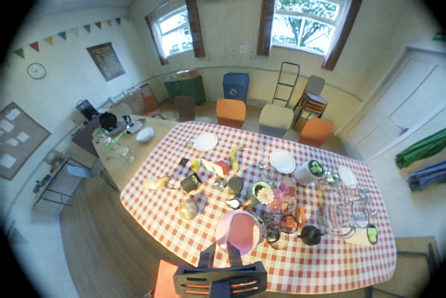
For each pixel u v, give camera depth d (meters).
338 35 0.582
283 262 0.214
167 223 0.325
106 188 0.978
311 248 0.226
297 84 1.561
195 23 1.093
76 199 0.695
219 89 2.316
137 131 0.773
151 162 0.537
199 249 0.265
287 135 1.631
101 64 0.952
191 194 0.425
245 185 0.449
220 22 1.094
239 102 0.953
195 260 0.231
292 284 0.146
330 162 0.477
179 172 0.503
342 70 0.942
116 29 0.825
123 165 0.529
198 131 0.717
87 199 0.771
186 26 1.229
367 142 0.836
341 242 0.198
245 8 0.829
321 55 0.954
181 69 2.092
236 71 1.822
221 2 0.803
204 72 2.036
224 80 1.633
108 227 0.621
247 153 0.573
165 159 0.560
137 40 1.412
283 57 1.293
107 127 0.692
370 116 0.781
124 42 1.160
